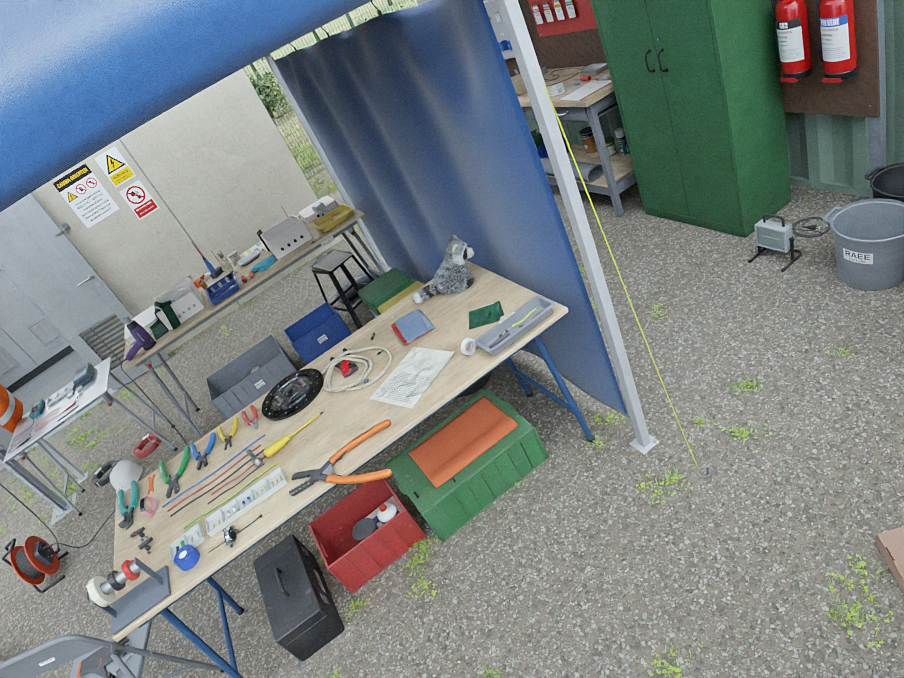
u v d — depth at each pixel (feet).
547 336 8.374
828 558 5.457
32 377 22.320
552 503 7.489
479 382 9.882
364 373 6.897
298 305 16.254
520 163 5.805
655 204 11.760
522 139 5.540
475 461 7.661
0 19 3.999
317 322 13.917
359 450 5.835
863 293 7.938
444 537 7.711
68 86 3.241
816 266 8.799
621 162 12.953
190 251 16.943
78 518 12.181
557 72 13.580
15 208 13.969
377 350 7.249
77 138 3.360
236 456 6.675
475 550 7.409
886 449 6.038
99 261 15.817
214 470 6.650
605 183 12.432
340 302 14.882
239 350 15.544
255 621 7.931
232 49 3.598
